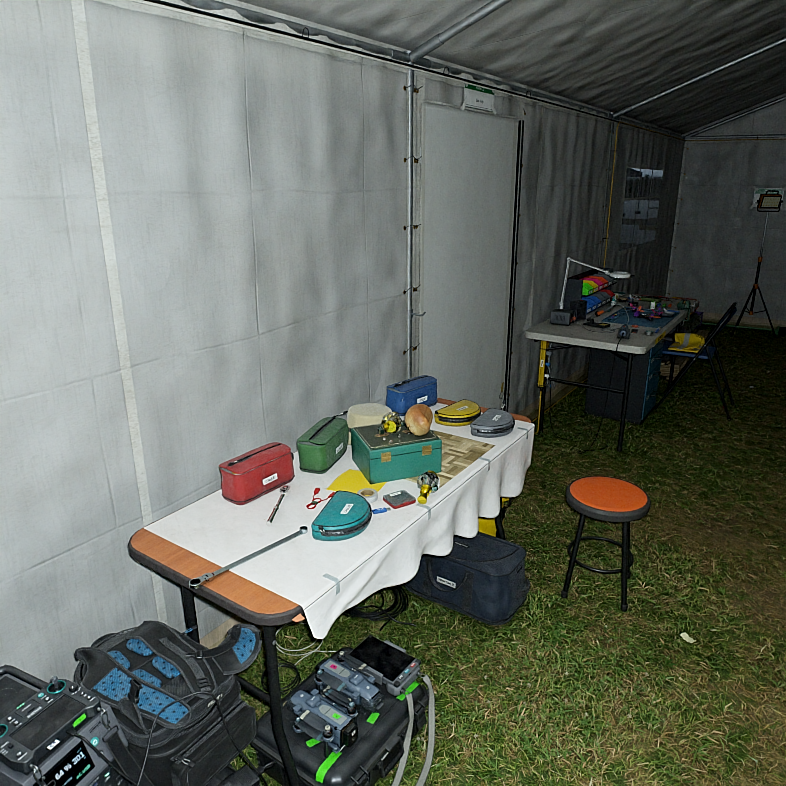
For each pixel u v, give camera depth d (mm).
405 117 2670
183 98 1772
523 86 3636
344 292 2544
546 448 4062
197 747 1402
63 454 1665
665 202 7041
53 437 1633
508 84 3385
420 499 1865
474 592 2419
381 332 2806
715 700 2074
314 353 2456
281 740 1601
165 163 1765
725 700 2073
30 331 1536
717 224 7356
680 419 4554
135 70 1643
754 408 4764
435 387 2664
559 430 4319
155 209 1768
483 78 3147
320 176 2298
